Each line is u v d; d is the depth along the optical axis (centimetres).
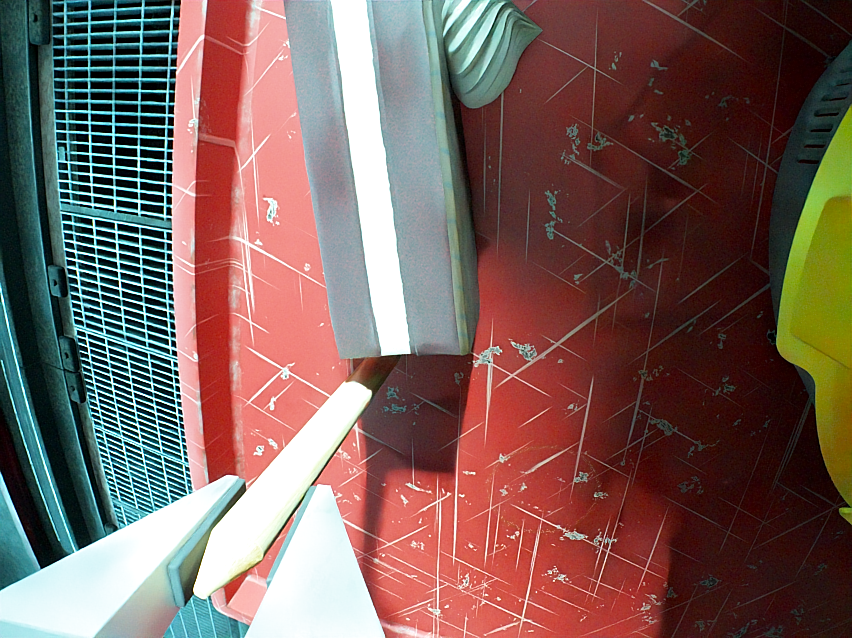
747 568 17.9
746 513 16.9
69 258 112.8
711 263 14.0
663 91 12.5
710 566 18.3
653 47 12.1
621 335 15.6
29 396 125.4
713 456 16.4
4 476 147.0
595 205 14.2
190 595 6.4
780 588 17.9
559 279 15.4
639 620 20.4
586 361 16.2
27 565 201.0
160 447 130.8
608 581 19.8
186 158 13.8
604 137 13.4
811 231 9.5
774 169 12.4
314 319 18.0
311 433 10.4
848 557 16.6
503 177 14.6
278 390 19.7
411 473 19.7
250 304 18.5
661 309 14.9
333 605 5.5
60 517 162.1
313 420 11.1
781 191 11.9
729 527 17.4
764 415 15.3
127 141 132.0
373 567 22.7
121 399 127.5
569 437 17.5
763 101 11.8
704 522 17.5
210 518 7.5
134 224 103.6
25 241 111.0
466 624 23.0
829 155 8.8
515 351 16.7
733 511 17.0
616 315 15.4
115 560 5.7
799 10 10.6
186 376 17.2
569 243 14.9
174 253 15.2
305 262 17.2
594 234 14.6
